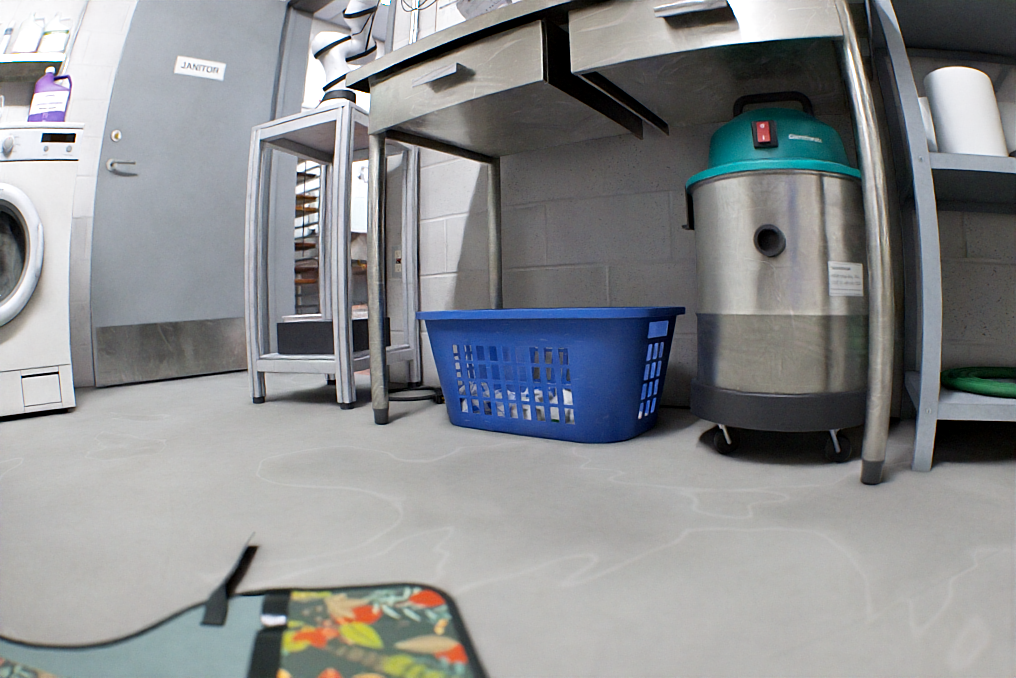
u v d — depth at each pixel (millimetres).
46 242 1190
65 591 368
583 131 1362
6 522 468
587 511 736
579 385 1087
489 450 1076
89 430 1100
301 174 3453
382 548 613
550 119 1263
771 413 850
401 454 1045
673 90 1046
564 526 685
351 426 1294
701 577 520
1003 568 380
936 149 869
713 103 1106
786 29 706
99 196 1769
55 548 453
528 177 1687
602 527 677
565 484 857
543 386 1134
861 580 454
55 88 1176
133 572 458
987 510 533
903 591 410
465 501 785
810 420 825
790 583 479
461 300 1871
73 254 1816
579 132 1371
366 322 1737
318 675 339
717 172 886
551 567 568
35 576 370
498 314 1133
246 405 1563
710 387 952
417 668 370
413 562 578
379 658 378
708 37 782
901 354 1135
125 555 493
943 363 1070
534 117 1246
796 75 889
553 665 386
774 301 846
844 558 510
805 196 808
